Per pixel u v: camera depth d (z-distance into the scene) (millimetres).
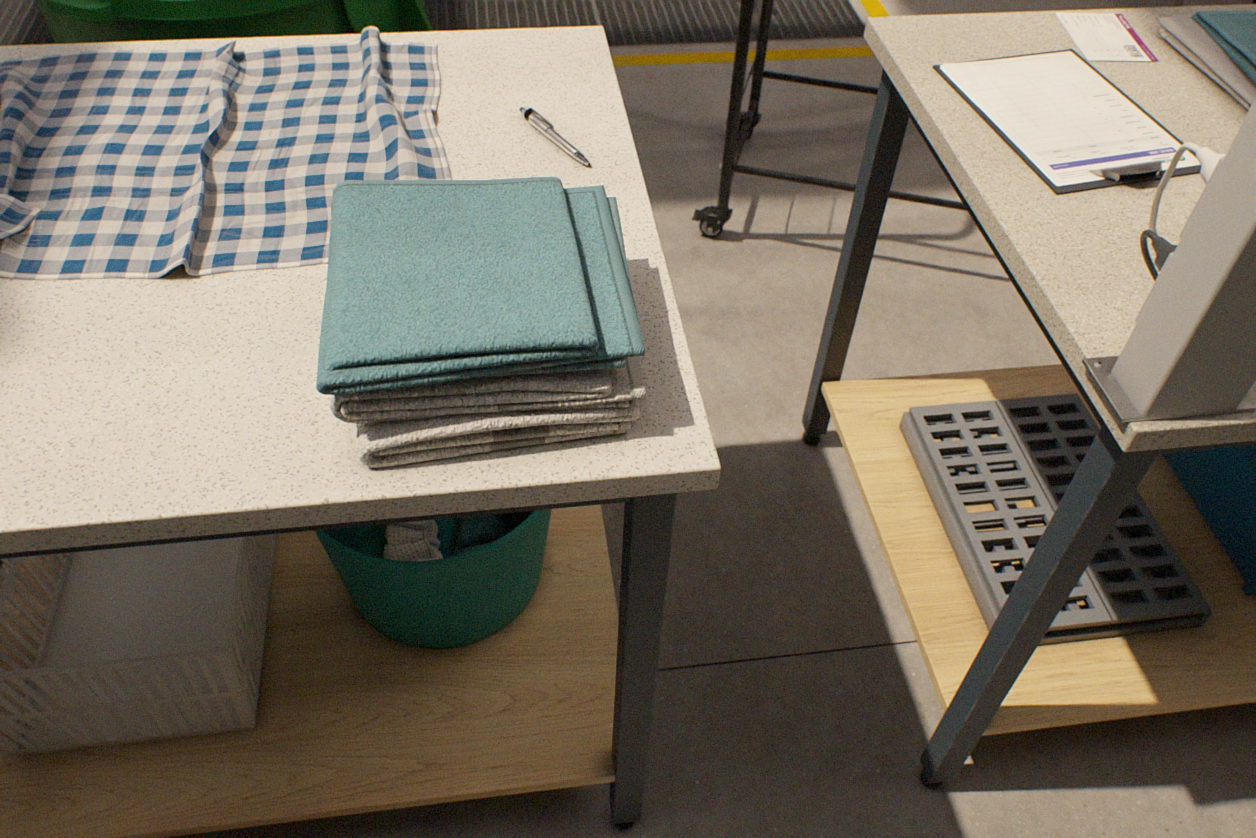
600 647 1583
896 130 1608
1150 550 1708
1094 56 1476
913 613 1645
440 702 1511
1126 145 1309
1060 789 1660
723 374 2293
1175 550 1750
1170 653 1611
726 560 1947
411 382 848
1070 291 1108
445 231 957
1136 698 1555
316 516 889
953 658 1591
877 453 1878
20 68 1338
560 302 887
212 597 1615
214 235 1120
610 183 1217
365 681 1530
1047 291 1107
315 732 1472
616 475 909
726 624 1850
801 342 2375
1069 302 1096
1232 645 1625
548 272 916
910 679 1787
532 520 1405
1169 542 1761
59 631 1564
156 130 1258
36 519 854
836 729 1718
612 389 906
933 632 1622
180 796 1402
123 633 1566
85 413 937
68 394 953
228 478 891
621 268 953
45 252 1091
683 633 1834
